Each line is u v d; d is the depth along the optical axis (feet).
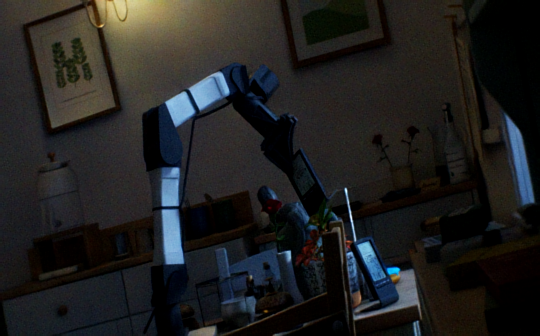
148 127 8.922
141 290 14.618
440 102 15.666
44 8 16.254
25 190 16.297
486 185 14.220
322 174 15.843
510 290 2.972
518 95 5.675
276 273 10.360
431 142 15.682
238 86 9.178
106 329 14.671
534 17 5.665
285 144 9.253
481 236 4.604
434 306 3.763
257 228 15.844
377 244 14.422
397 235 14.395
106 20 15.977
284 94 15.895
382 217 14.414
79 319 14.707
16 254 16.315
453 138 14.525
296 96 15.877
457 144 14.494
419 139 15.699
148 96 16.100
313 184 9.157
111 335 14.664
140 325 14.622
